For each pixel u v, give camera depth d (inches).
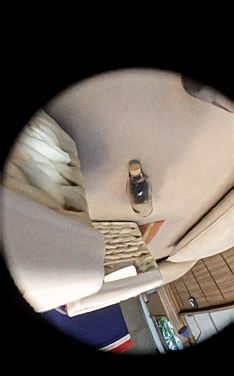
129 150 6.36
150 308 70.41
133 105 4.78
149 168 7.73
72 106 4.05
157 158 7.35
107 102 4.38
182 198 11.92
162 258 31.45
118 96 4.34
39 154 2.50
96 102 4.25
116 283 7.06
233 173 11.71
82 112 4.35
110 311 25.00
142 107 4.95
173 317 43.18
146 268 8.94
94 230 2.41
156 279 8.49
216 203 16.00
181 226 17.88
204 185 11.51
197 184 10.97
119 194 8.59
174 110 5.45
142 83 4.19
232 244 15.69
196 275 38.31
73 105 4.04
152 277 8.45
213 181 11.53
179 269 29.56
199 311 35.40
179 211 13.86
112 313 25.03
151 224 13.80
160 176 8.61
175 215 14.30
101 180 7.20
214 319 35.76
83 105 4.17
